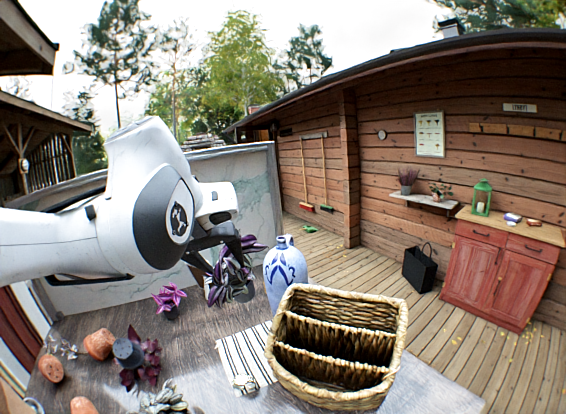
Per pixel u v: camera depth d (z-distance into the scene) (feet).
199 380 1.611
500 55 3.027
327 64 60.321
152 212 0.503
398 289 6.428
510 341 3.029
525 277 3.050
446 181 5.704
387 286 6.688
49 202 1.807
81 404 0.676
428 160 6.101
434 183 5.873
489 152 4.302
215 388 1.542
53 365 0.863
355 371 1.366
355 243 9.733
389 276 7.210
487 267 4.027
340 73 5.466
